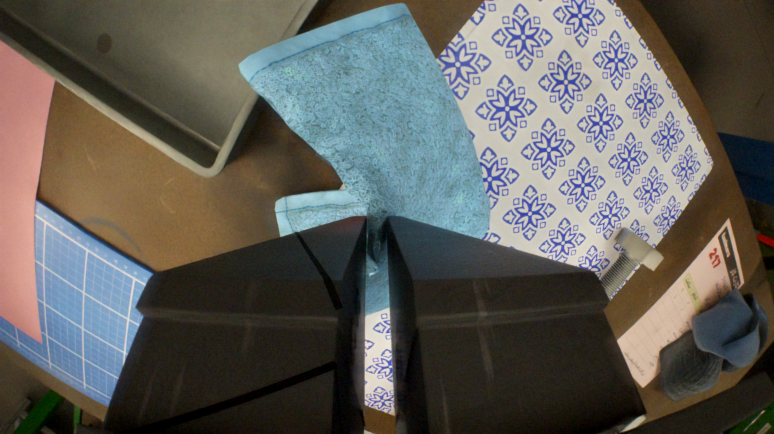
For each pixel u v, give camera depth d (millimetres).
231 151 158
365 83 134
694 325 304
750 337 243
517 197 222
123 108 145
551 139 211
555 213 231
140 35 149
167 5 146
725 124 1125
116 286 204
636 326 299
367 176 110
